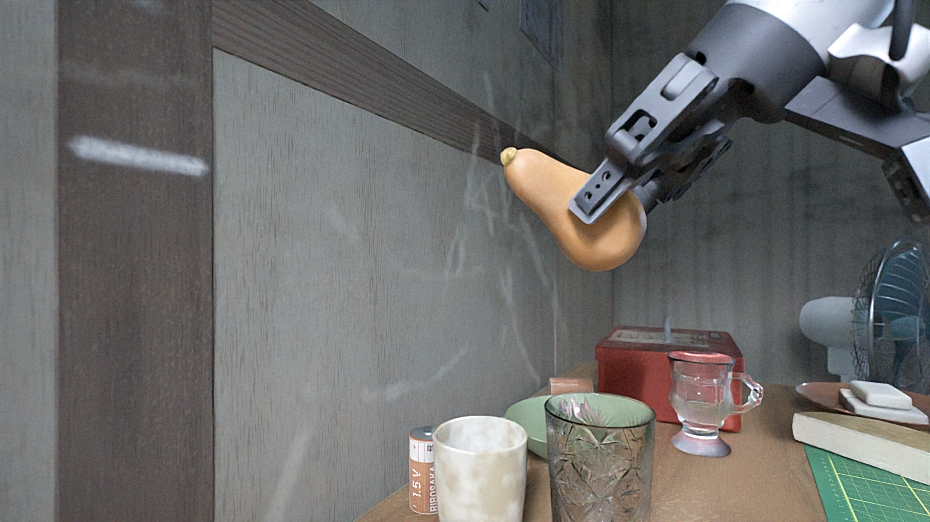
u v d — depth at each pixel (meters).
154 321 0.248
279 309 0.318
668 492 0.381
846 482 0.391
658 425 0.536
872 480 0.395
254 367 0.301
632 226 0.299
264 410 0.308
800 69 0.241
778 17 0.236
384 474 0.414
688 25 1.150
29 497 0.204
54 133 0.212
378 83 0.409
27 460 0.203
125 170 0.236
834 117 0.240
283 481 0.320
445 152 0.508
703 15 1.133
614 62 1.248
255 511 0.301
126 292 0.236
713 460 0.442
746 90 0.256
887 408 0.527
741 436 0.501
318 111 0.350
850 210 0.982
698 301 1.138
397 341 0.432
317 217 0.349
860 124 0.233
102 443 0.227
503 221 0.639
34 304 0.206
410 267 0.451
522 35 0.704
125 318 0.236
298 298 0.333
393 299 0.427
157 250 0.249
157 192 0.249
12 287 0.199
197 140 0.268
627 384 0.560
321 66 0.352
